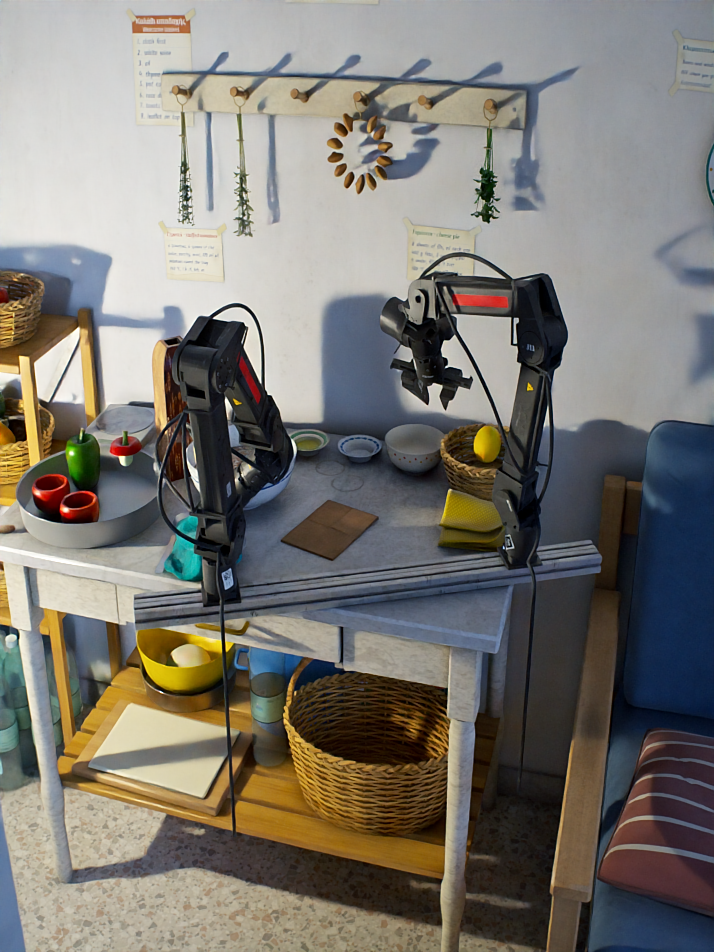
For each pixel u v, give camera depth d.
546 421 2.449
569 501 2.499
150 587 2.101
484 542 2.147
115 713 2.645
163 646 2.835
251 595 1.980
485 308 1.938
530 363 1.886
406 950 2.400
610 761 2.309
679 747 2.096
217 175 2.476
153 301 2.635
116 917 2.477
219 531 1.922
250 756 2.550
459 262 2.381
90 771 2.470
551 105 2.209
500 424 1.973
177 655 2.749
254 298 2.555
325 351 2.549
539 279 1.903
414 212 2.373
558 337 1.889
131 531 2.206
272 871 2.605
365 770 2.240
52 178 2.600
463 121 2.258
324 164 2.395
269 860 2.635
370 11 2.249
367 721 2.529
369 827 2.322
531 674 2.684
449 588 2.033
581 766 1.967
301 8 2.288
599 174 2.228
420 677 2.054
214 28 2.358
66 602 2.246
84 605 2.234
